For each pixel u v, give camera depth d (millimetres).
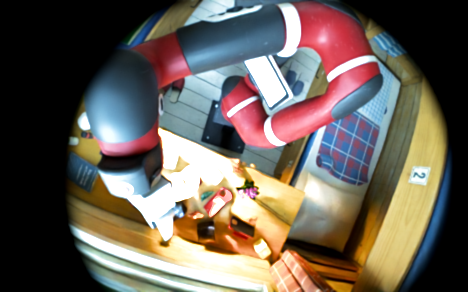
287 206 993
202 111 1507
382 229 557
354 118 1441
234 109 593
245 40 268
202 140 1523
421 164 507
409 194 514
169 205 312
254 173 916
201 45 259
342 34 276
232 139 1595
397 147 1543
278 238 1001
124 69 153
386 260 500
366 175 1516
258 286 662
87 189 684
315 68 1760
